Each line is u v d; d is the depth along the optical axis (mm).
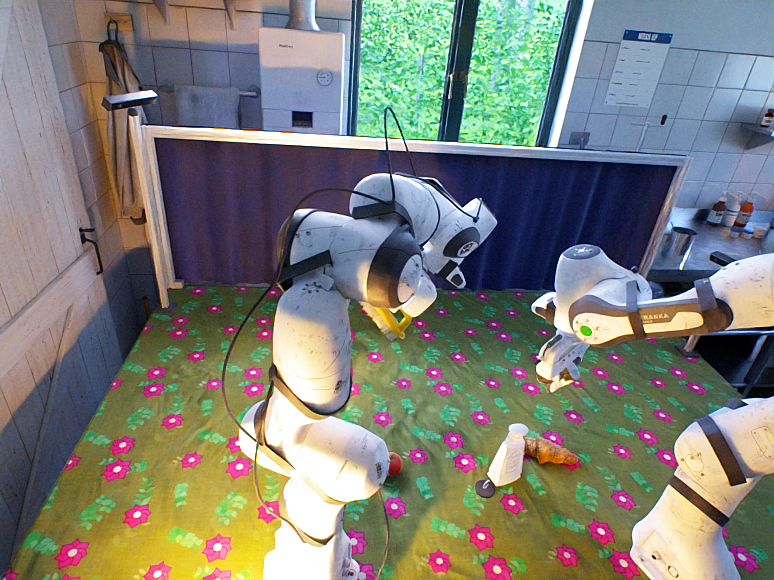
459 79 2313
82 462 1141
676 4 2166
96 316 1899
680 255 2192
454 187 1788
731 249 2380
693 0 2166
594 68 2262
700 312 753
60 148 1614
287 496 841
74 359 1754
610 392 1509
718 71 2335
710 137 2501
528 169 1771
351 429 773
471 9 2170
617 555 1042
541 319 1850
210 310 1731
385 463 759
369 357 1568
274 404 726
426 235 796
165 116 2153
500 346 1677
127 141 2056
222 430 1258
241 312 1735
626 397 1494
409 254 636
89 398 1871
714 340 2974
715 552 952
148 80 2074
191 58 2053
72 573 925
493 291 2012
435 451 1252
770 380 2664
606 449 1303
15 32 1375
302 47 1910
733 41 2276
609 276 930
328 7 2019
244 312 1736
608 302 866
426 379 1495
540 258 1973
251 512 1063
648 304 808
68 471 1117
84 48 1989
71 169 1684
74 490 1076
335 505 784
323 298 635
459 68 2289
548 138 2512
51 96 1553
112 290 2300
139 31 1982
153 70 2058
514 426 1123
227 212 1749
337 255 646
